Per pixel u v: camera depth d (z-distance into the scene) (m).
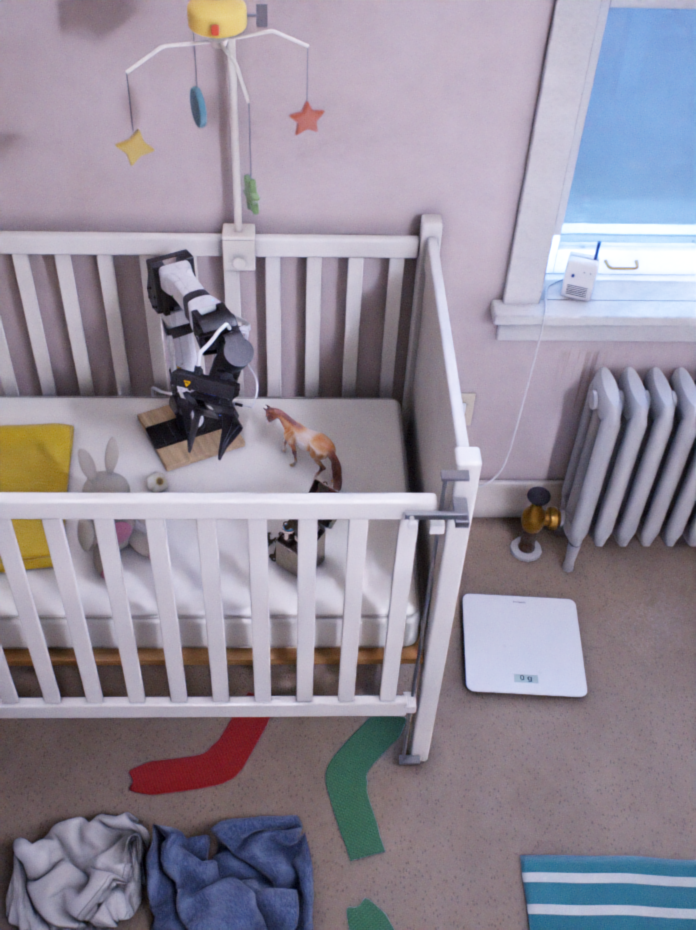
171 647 2.165
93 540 2.288
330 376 2.751
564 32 2.102
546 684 2.730
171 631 2.126
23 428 2.530
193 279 2.204
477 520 3.133
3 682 2.240
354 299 2.516
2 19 2.075
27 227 2.410
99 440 2.553
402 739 2.637
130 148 1.788
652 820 2.512
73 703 2.304
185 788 2.527
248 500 1.852
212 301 2.141
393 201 2.387
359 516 1.884
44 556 2.290
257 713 2.339
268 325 2.565
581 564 3.032
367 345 2.680
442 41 2.129
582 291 2.571
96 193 2.353
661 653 2.834
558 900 2.370
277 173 2.329
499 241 2.470
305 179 2.342
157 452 2.517
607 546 3.081
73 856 2.372
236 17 1.664
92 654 2.180
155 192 2.355
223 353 2.031
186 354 2.383
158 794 2.516
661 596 2.963
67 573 1.987
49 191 2.346
